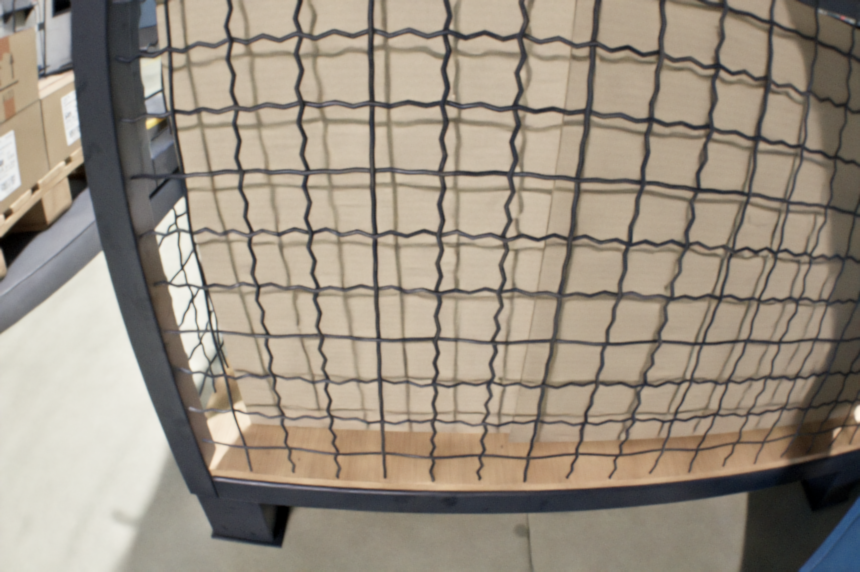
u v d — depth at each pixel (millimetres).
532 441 552
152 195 468
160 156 470
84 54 326
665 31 345
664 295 455
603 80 374
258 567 633
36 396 838
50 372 897
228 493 597
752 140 374
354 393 604
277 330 546
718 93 372
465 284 506
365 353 564
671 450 569
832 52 329
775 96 366
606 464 606
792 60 343
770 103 371
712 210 439
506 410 621
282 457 606
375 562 654
